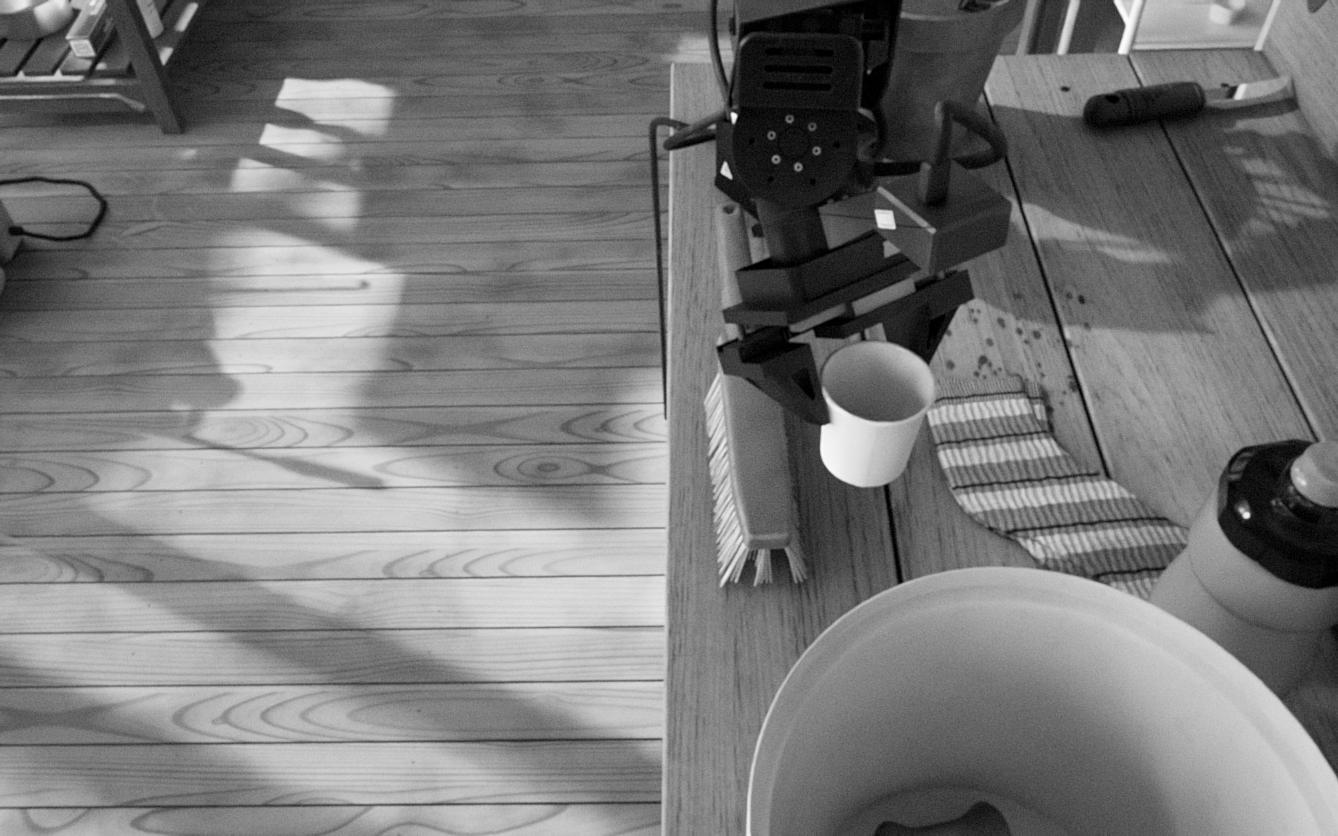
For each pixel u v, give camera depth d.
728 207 0.787
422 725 1.549
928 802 0.571
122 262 2.228
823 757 0.495
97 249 2.259
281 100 2.601
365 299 2.136
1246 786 0.443
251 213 2.322
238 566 1.734
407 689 1.586
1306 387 0.756
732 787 0.581
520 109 2.551
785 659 0.630
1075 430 0.736
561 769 1.502
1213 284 0.826
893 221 0.474
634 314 2.089
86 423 1.942
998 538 0.680
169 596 1.701
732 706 0.611
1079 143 0.946
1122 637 0.465
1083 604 0.469
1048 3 1.989
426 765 1.510
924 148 0.923
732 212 0.787
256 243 2.257
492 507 1.798
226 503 1.817
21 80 2.689
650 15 2.815
